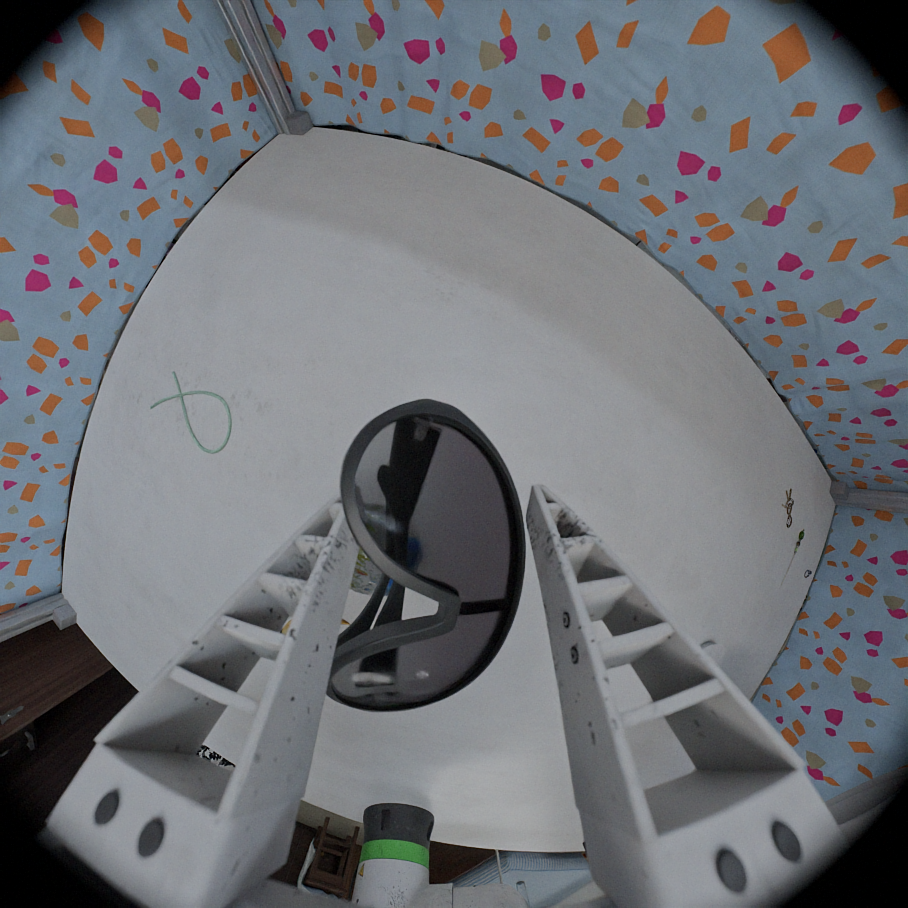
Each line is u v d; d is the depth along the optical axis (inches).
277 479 11.39
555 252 12.11
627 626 2.15
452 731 11.18
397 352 11.70
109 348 10.93
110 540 10.72
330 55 7.02
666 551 11.85
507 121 9.05
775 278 7.59
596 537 2.74
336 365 11.61
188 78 5.31
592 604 2.30
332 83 8.80
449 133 10.84
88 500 10.71
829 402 9.35
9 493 6.46
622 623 2.23
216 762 19.29
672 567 11.84
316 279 11.69
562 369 11.90
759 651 11.97
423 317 11.78
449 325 11.80
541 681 11.44
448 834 10.68
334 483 11.47
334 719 10.98
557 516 3.32
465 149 11.73
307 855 26.74
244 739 10.58
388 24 5.19
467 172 12.17
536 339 11.91
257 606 2.21
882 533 8.19
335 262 11.75
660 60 3.63
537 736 11.30
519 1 3.57
